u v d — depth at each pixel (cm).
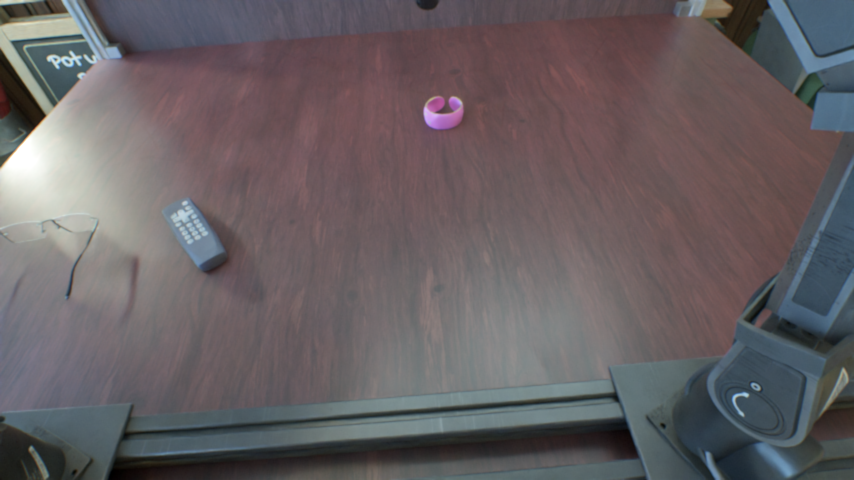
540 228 63.3
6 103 157.6
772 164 70.3
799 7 17.5
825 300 23.7
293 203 69.1
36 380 50.9
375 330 53.4
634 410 41.3
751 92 84.5
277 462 43.9
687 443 38.2
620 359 49.6
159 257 62.8
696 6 106.3
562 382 48.1
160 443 41.7
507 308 54.7
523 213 65.4
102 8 100.6
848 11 16.4
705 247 59.7
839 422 43.9
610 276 57.2
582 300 55.0
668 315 53.0
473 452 43.8
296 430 42.0
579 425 42.3
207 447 41.3
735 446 34.1
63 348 53.6
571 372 48.8
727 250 59.2
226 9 102.8
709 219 63.0
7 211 71.0
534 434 43.5
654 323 52.4
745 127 77.1
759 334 25.8
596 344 50.9
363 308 55.6
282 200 69.7
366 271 59.5
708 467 36.5
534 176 70.8
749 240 60.1
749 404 29.1
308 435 41.7
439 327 53.3
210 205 69.7
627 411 41.2
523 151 75.2
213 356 52.0
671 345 50.4
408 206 67.5
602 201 66.4
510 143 76.9
